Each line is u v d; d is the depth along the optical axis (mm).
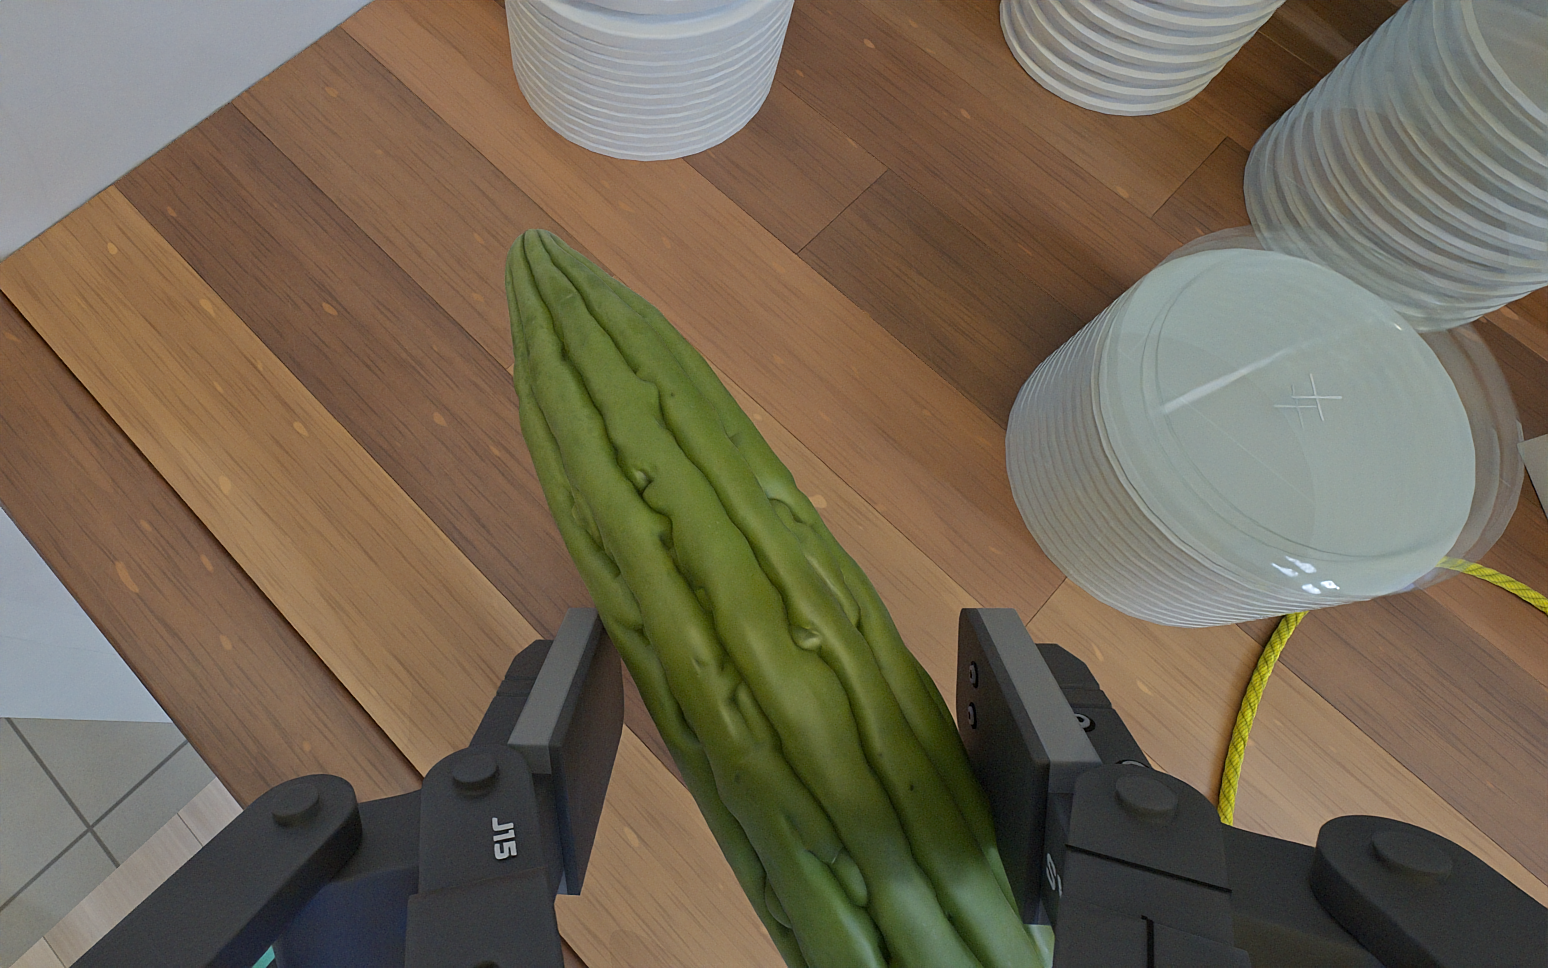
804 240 283
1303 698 240
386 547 249
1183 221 288
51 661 552
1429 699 240
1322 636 245
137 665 238
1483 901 69
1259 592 201
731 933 219
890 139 296
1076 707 106
